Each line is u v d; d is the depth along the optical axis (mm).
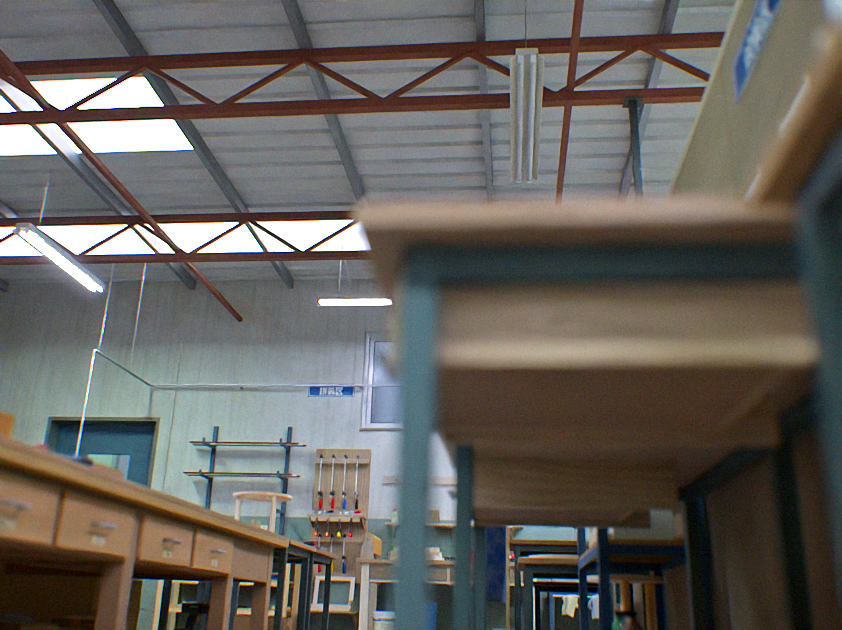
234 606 5380
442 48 4849
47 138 5986
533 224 912
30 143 6254
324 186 6755
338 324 8448
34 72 5143
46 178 6759
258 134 6055
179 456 8144
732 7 4675
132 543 2654
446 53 4859
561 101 4657
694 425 1305
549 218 907
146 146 6250
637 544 2727
